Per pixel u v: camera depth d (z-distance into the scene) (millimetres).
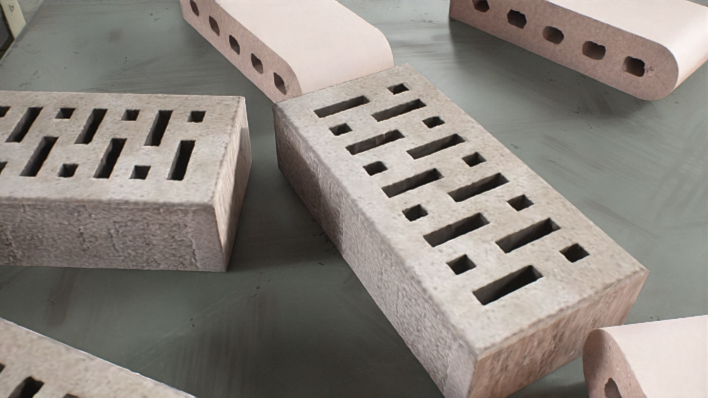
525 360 355
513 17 666
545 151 541
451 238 399
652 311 422
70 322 414
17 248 433
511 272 361
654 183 513
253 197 500
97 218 411
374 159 431
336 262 452
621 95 601
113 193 406
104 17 706
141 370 389
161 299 428
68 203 403
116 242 426
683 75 569
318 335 408
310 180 460
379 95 485
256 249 460
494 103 591
